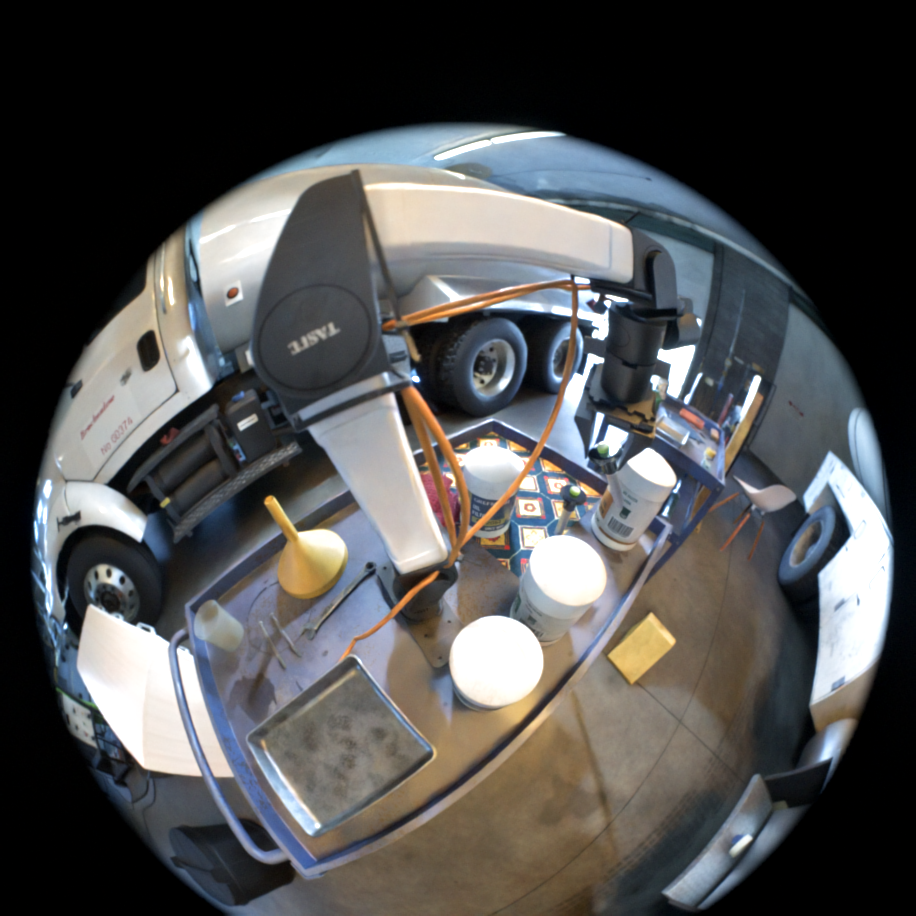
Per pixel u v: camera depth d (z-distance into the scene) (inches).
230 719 10.76
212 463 44.88
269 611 15.69
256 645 14.13
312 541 16.32
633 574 17.51
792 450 75.28
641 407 8.66
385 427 6.00
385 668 13.99
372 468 6.89
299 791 8.89
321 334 3.19
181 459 35.92
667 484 13.18
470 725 12.21
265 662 13.53
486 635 9.69
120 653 10.91
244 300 24.44
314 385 3.92
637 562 18.14
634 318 5.29
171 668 10.40
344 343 3.53
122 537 27.62
